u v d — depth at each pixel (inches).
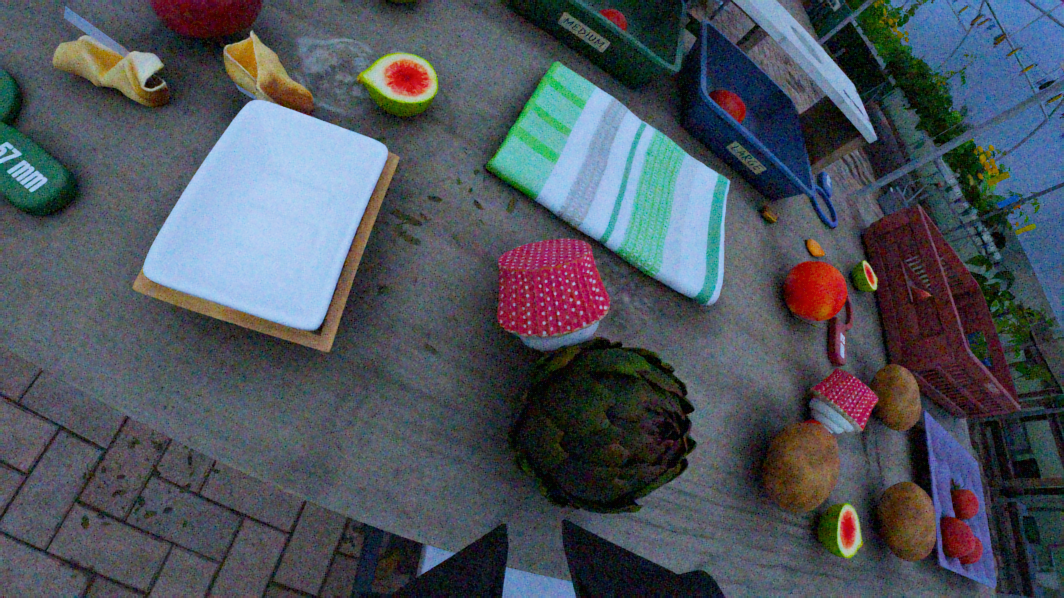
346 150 8.09
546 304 8.46
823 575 12.57
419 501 7.80
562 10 14.88
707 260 13.76
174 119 7.84
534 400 7.68
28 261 5.52
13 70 6.17
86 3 7.43
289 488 6.71
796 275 16.43
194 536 25.02
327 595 28.02
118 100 7.27
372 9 12.13
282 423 7.09
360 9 11.88
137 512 23.59
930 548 13.35
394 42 12.03
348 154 8.16
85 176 6.49
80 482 22.26
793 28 17.78
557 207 11.97
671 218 14.23
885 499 14.66
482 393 9.40
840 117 19.53
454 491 8.23
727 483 11.91
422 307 9.47
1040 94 74.93
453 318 9.75
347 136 7.93
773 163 17.40
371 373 8.35
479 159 11.88
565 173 12.35
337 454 7.39
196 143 7.96
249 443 6.64
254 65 8.43
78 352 5.58
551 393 7.44
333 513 30.99
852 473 15.72
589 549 4.01
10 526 18.90
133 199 6.90
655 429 6.52
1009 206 74.82
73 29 7.10
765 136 23.37
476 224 11.02
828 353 17.86
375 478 7.57
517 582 12.67
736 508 11.72
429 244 10.14
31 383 22.58
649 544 9.86
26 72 6.31
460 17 14.05
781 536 12.23
